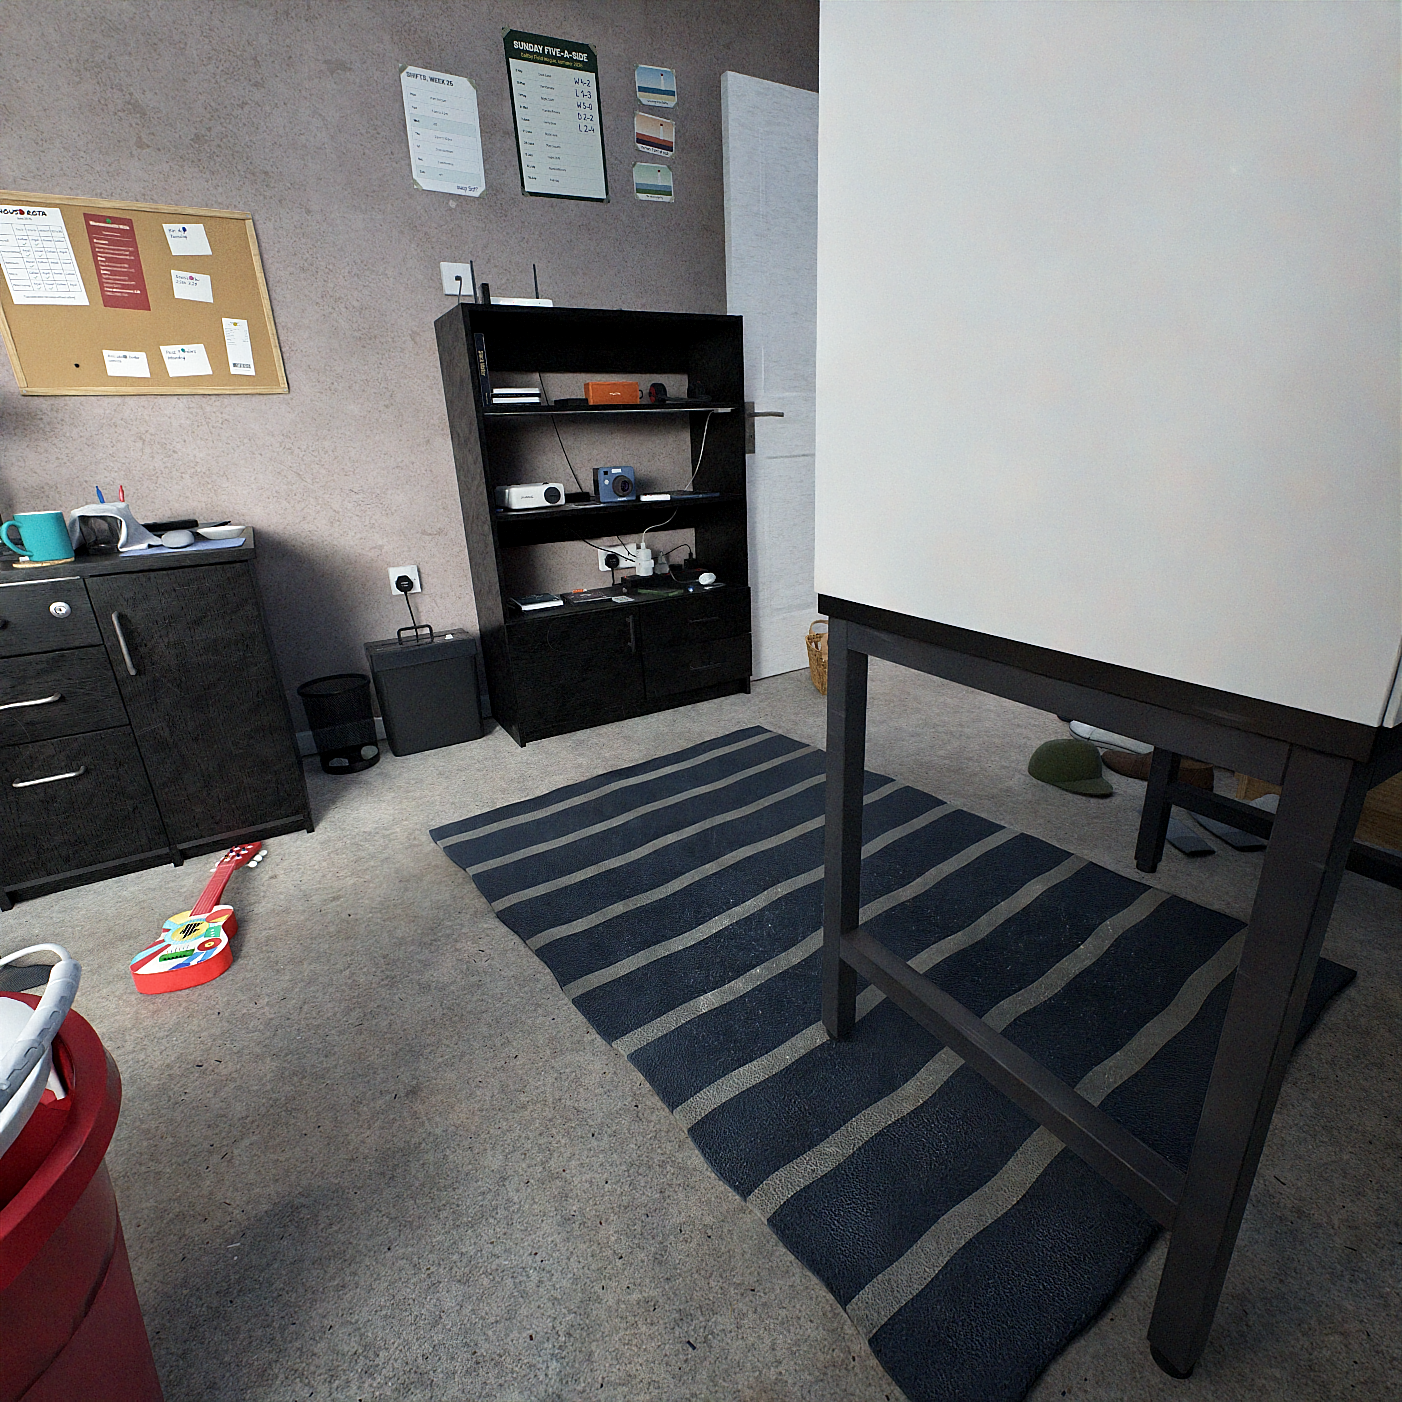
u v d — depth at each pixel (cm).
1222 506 55.2
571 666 243.0
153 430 203.7
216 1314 86.9
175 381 202.3
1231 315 52.3
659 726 257.2
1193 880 160.4
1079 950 139.6
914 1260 88.9
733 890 162.1
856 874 111.3
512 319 219.6
